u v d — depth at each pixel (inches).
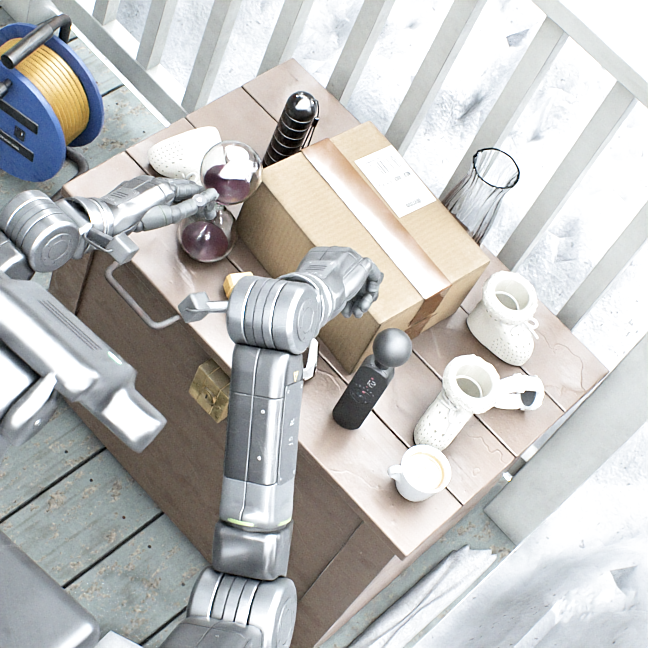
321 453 67.22
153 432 37.25
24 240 57.42
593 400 78.63
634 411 76.64
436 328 73.27
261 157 76.04
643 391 75.33
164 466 80.75
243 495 51.70
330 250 57.08
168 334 72.27
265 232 70.45
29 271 58.17
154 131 101.14
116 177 72.48
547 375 73.75
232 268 71.52
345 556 70.25
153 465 81.76
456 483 68.51
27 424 34.89
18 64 87.61
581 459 82.00
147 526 84.61
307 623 77.28
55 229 57.34
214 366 69.94
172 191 62.69
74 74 89.14
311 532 72.17
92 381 34.87
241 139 76.32
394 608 85.20
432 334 72.98
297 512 72.14
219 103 77.26
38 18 102.74
